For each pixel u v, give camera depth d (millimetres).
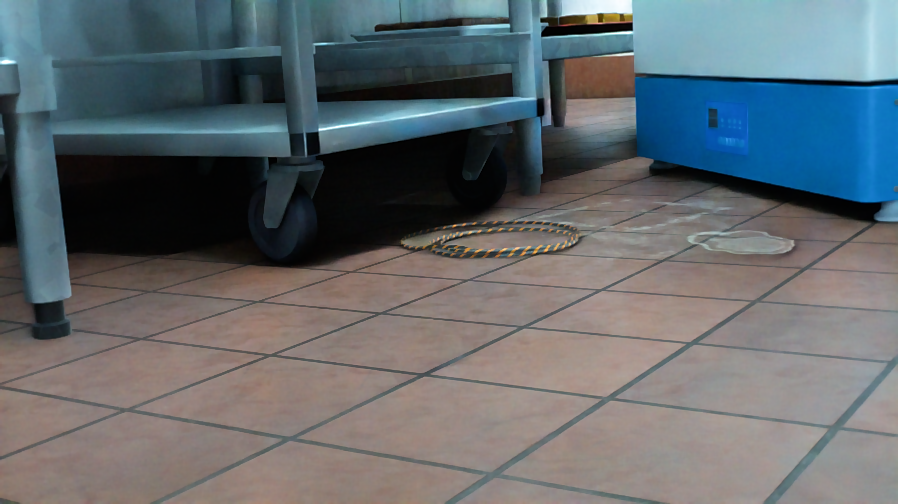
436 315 1062
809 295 1053
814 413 739
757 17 1585
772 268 1177
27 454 749
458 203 1775
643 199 1703
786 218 1468
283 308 1127
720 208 1578
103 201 1916
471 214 1657
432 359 916
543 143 2664
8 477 710
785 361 855
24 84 1010
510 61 1788
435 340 973
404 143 2621
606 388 816
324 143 1279
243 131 1308
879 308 992
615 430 729
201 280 1291
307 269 1318
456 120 1491
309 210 1331
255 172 2123
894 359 844
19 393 889
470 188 1699
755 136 1623
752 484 631
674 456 679
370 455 710
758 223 1444
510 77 3000
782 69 1535
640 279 1162
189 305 1166
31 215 1034
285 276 1285
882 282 1087
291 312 1108
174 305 1170
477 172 1677
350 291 1187
